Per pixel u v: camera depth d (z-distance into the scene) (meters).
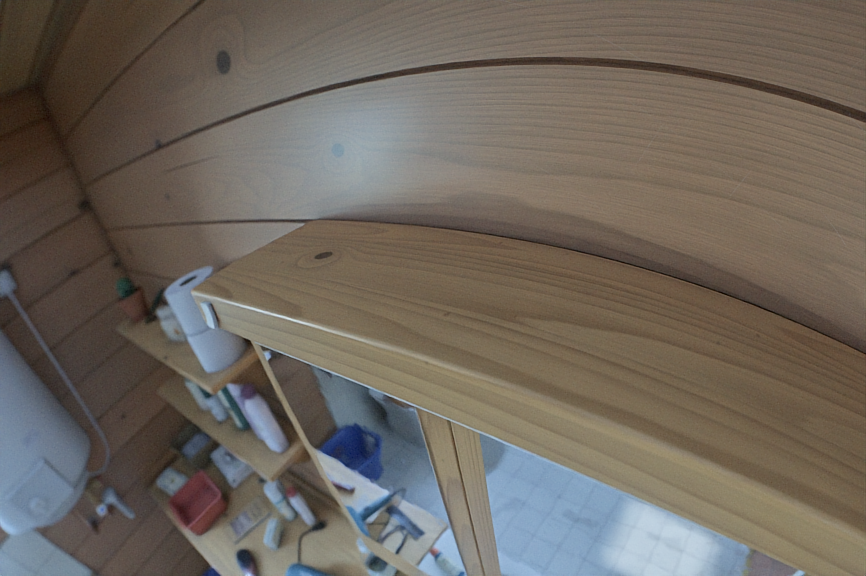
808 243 0.248
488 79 0.250
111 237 0.849
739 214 0.260
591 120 0.252
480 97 0.266
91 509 1.163
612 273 0.320
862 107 0.159
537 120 0.267
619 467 0.233
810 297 0.277
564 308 0.281
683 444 0.206
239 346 0.729
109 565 1.296
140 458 1.335
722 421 0.218
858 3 0.112
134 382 1.198
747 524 0.214
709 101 0.205
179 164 0.466
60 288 0.783
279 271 0.344
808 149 0.198
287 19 0.234
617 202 0.299
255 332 0.333
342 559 1.271
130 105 0.385
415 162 0.340
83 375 0.983
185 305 0.585
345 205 0.418
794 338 0.278
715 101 0.203
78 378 0.967
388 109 0.300
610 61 0.210
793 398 0.234
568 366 0.240
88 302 0.899
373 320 0.273
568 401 0.222
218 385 0.695
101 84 0.358
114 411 1.155
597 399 0.224
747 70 0.177
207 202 0.517
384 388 0.291
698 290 0.311
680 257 0.311
